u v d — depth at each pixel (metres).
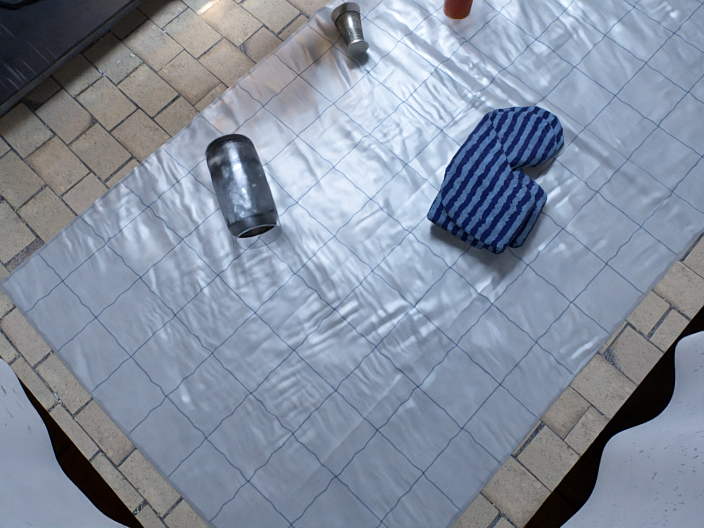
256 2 0.827
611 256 0.695
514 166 0.708
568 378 0.653
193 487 0.630
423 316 0.680
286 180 0.739
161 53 0.805
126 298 0.698
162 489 0.631
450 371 0.659
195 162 0.751
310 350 0.672
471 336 0.671
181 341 0.680
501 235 0.662
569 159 0.734
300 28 0.810
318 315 0.684
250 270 0.704
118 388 0.665
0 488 0.517
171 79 0.792
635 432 0.599
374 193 0.730
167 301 0.695
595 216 0.711
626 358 0.659
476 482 0.623
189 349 0.676
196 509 0.623
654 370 1.234
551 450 0.631
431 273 0.695
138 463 0.640
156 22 0.822
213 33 0.813
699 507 0.415
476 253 0.700
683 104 0.755
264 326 0.682
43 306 0.698
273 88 0.781
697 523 0.408
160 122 0.772
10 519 0.490
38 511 0.533
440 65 0.775
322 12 0.812
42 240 0.725
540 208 0.695
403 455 0.633
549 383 0.652
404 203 0.724
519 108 0.743
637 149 0.737
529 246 0.702
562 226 0.709
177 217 0.728
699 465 0.436
